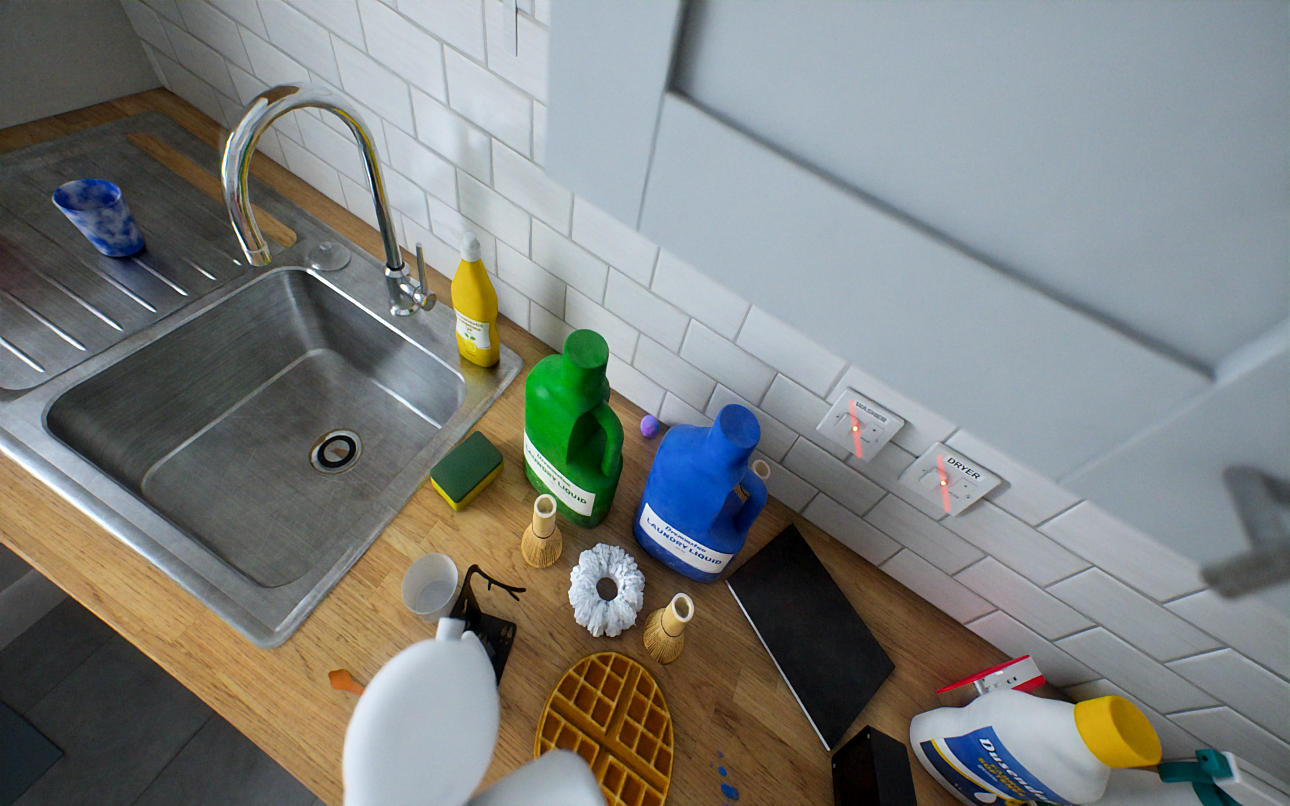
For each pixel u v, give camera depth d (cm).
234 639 59.6
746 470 60.8
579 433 63.7
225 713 56.0
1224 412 20.6
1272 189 17.3
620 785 56.8
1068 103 18.2
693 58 23.0
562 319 88.0
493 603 67.6
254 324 89.6
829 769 66.5
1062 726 54.2
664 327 76.9
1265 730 67.4
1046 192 19.8
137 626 58.5
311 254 91.9
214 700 56.4
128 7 97.6
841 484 77.7
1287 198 17.3
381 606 64.5
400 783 23.8
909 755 69.9
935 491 68.4
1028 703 57.1
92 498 64.1
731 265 27.1
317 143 93.3
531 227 78.9
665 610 64.7
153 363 78.3
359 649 61.5
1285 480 21.0
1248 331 19.5
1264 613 58.6
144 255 85.4
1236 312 19.4
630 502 80.5
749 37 21.5
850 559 84.5
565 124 27.2
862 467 73.6
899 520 76.1
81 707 123.4
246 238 60.6
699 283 68.9
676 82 23.9
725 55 22.3
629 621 68.2
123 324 78.0
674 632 64.0
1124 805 59.3
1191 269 19.2
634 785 57.3
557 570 71.9
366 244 97.7
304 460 89.6
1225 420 20.7
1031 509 64.4
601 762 57.9
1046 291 21.4
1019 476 62.6
